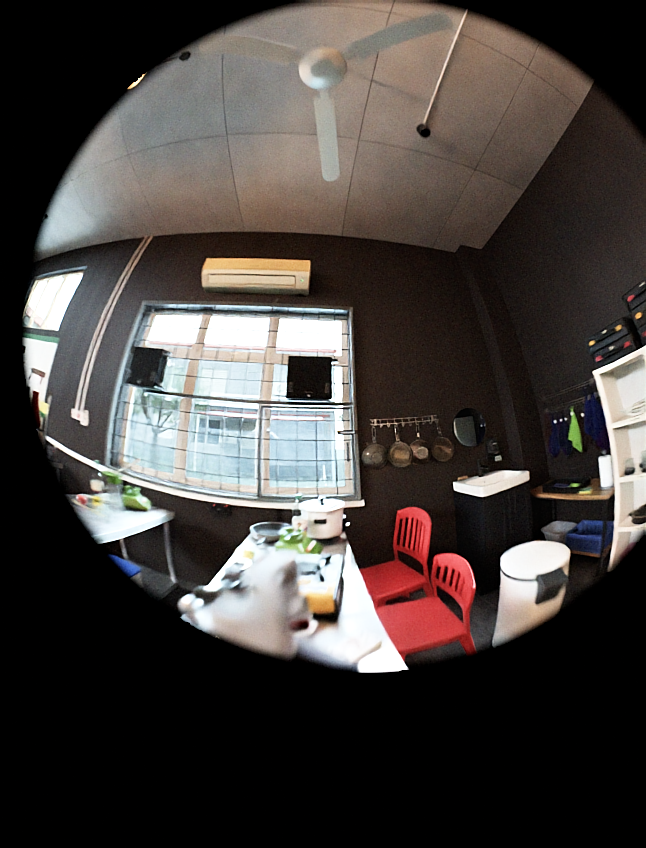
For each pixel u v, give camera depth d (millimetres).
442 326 2378
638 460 820
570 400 1591
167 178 1605
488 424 1961
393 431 1787
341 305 2248
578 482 1206
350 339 2063
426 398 1975
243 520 1232
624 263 1095
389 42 550
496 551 1079
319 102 840
